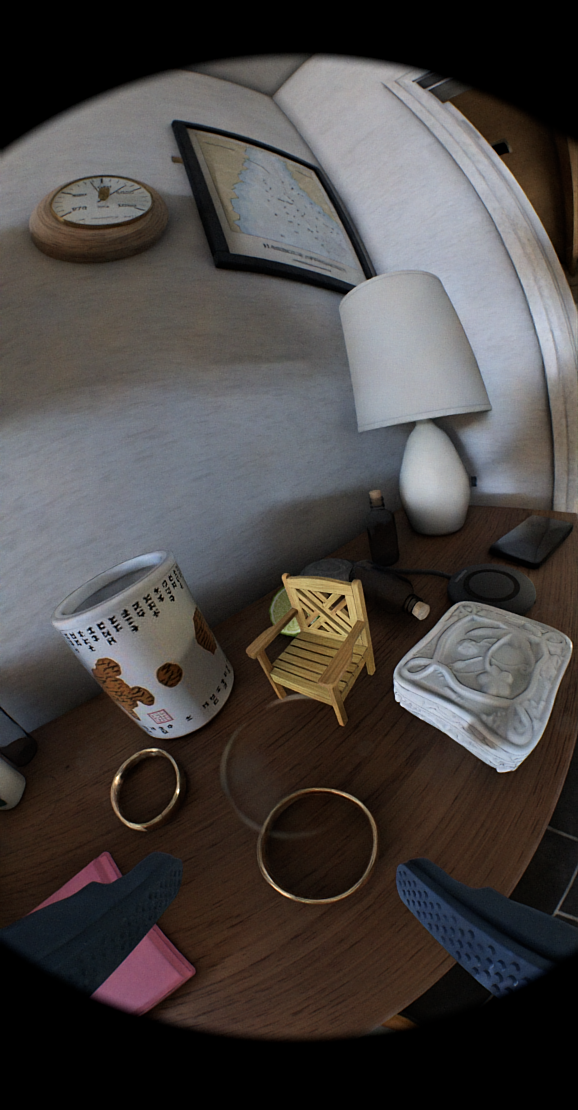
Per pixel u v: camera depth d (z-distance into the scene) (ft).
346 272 1.235
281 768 0.432
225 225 0.709
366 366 0.911
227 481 1.057
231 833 0.306
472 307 1.141
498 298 0.968
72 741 0.528
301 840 0.282
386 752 0.408
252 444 1.099
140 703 0.475
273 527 1.230
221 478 1.039
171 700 0.505
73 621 0.383
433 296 0.658
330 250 1.120
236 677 0.727
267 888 0.202
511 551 0.824
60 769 0.422
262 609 1.057
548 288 0.662
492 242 0.716
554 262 0.613
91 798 0.355
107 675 0.437
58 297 0.461
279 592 0.905
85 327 0.575
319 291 1.165
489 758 0.277
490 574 0.748
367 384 0.949
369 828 0.278
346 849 0.252
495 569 0.761
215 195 0.599
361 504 1.604
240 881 0.215
